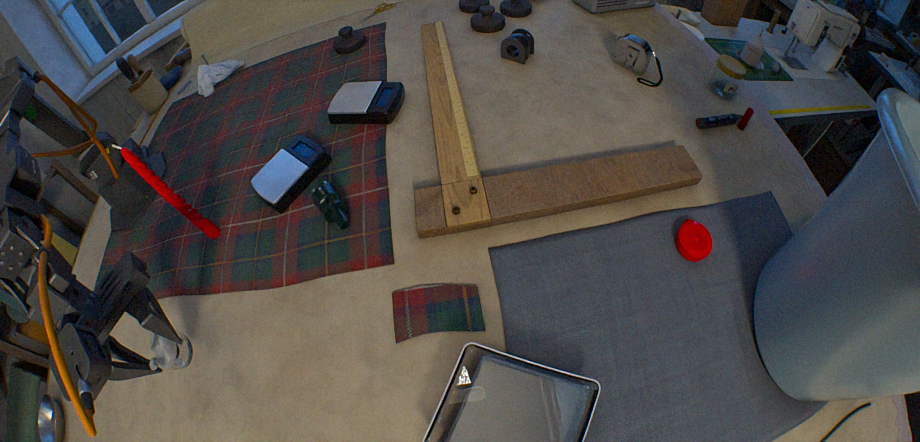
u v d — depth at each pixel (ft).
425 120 1.640
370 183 1.448
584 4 2.187
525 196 1.258
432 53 1.944
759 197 1.172
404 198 1.389
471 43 2.019
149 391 0.939
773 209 1.125
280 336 1.096
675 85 1.649
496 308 1.097
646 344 0.944
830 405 0.592
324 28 2.493
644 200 1.257
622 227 1.198
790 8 2.993
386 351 1.047
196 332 1.111
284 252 1.297
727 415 0.734
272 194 1.374
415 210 1.278
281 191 1.377
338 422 0.912
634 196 1.252
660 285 1.049
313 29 2.527
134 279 0.649
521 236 1.237
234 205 1.481
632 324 0.991
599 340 0.982
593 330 1.004
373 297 1.162
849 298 0.420
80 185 3.286
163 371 1.001
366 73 1.949
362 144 1.591
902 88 2.133
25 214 0.376
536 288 1.113
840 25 1.659
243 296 1.200
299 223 1.371
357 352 1.051
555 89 1.683
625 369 0.912
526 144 1.484
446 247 1.245
